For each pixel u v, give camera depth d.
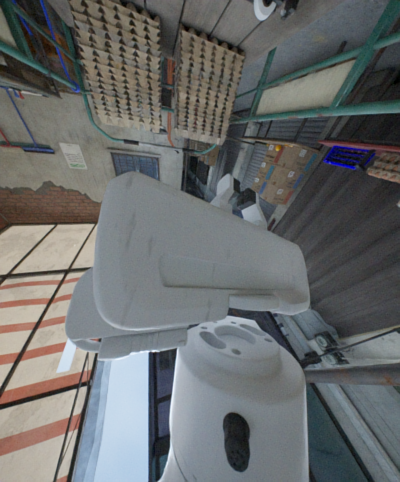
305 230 1.871
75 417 1.022
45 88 1.115
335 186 1.529
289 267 0.122
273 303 0.075
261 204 3.073
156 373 1.276
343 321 1.510
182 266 0.064
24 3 0.901
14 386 1.070
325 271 1.681
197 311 0.062
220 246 0.077
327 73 0.329
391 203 1.091
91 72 0.433
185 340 0.069
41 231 2.575
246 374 0.063
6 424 0.923
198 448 0.052
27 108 1.621
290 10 0.259
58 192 2.416
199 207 0.072
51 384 1.128
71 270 1.996
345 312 1.485
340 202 1.496
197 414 0.056
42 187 2.288
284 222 2.211
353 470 1.069
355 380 0.372
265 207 2.962
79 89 0.593
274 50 0.463
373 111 0.254
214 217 0.077
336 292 1.576
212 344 0.090
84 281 0.051
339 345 1.552
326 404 1.501
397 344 1.149
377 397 1.326
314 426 1.251
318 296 1.783
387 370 0.313
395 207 1.077
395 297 1.115
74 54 0.563
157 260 0.056
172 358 1.310
